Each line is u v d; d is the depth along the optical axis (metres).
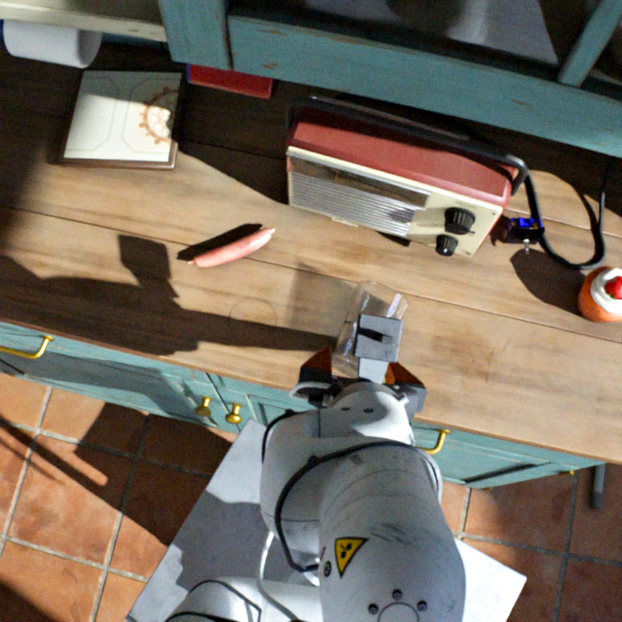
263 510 0.441
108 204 0.884
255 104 0.938
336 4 0.509
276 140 0.919
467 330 0.837
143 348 0.822
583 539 1.591
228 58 0.492
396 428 0.520
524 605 1.541
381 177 0.738
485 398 0.809
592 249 0.876
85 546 1.569
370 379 0.624
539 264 0.867
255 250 0.866
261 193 0.892
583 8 0.516
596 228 0.886
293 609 0.510
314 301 0.845
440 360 0.824
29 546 1.567
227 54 0.487
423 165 0.734
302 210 0.885
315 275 0.856
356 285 0.853
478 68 0.439
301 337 0.830
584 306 0.821
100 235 0.870
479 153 0.699
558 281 0.860
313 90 0.947
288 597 0.520
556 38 0.504
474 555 0.785
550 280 0.860
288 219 0.881
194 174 0.900
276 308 0.842
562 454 0.885
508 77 0.439
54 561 1.555
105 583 1.543
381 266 0.862
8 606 1.517
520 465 1.109
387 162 0.734
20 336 0.993
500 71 0.437
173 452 1.647
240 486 0.807
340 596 0.307
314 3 0.509
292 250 0.867
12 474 1.619
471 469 1.257
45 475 1.621
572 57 0.407
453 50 0.440
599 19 0.370
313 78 0.493
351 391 0.588
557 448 0.797
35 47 0.638
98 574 1.549
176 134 0.892
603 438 0.795
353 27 0.445
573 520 1.606
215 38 0.471
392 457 0.418
